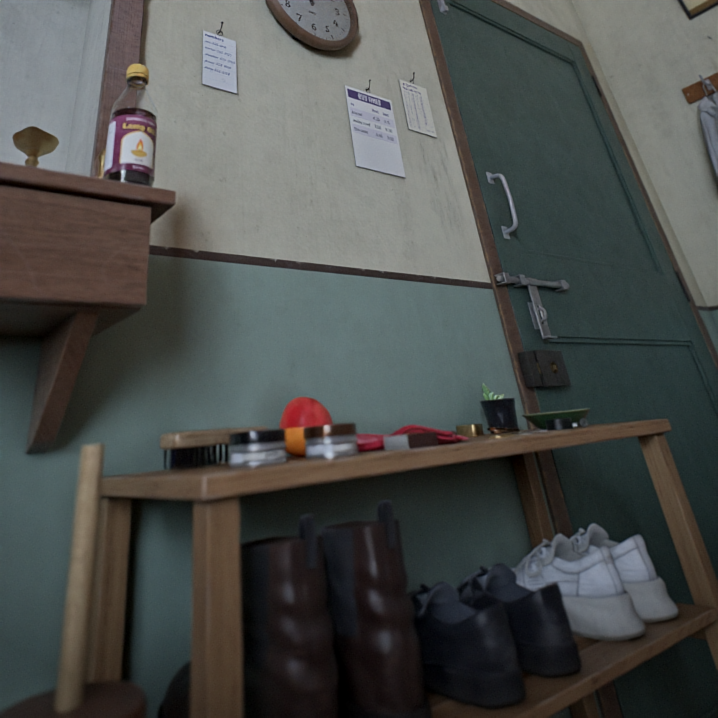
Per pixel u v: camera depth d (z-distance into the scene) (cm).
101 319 65.1
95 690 40.4
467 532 92.9
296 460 60.4
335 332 96.6
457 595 66.0
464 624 59.3
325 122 121.0
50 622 58.7
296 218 103.7
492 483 100.7
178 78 103.4
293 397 86.5
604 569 73.3
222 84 108.3
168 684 61.8
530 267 138.0
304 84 122.9
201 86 105.7
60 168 105.2
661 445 87.2
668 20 220.9
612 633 69.2
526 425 112.5
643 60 225.2
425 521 89.4
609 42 238.9
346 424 61.4
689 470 137.8
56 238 59.2
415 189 127.8
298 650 46.8
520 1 221.3
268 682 47.0
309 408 78.0
